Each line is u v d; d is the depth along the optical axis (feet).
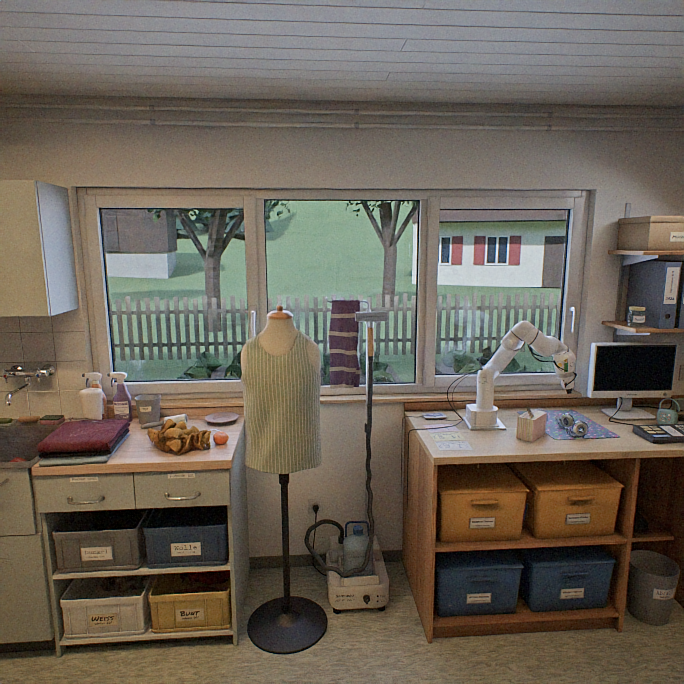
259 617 8.320
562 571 7.905
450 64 6.665
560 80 7.340
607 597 8.103
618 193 8.952
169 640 7.902
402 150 8.544
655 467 9.238
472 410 8.386
